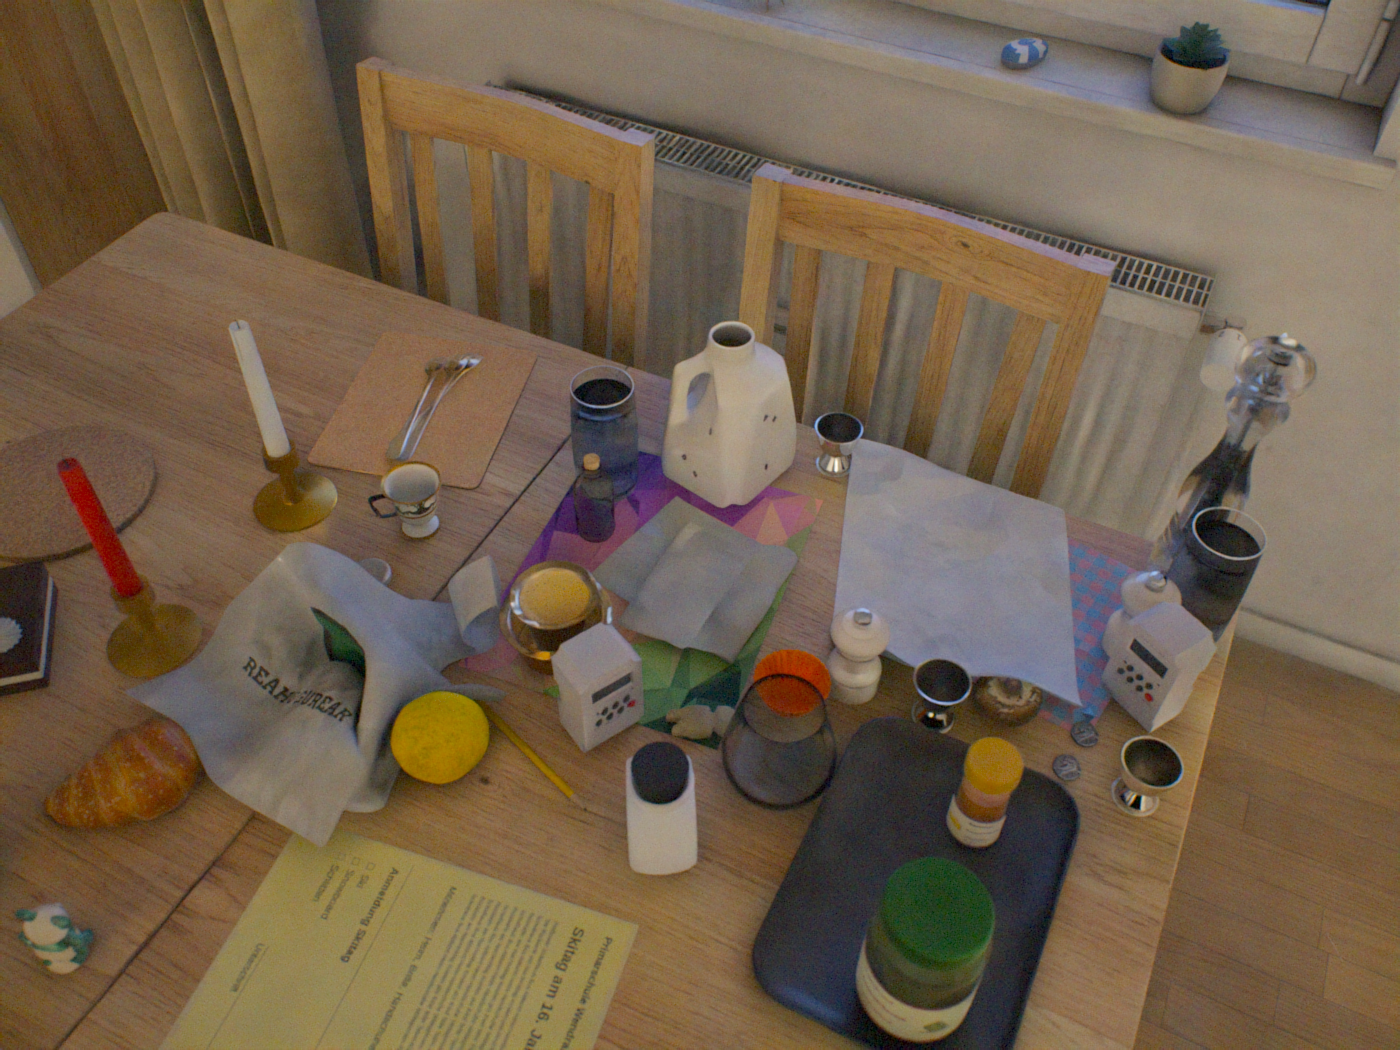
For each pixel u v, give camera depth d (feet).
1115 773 3.507
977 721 3.618
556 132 4.867
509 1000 3.033
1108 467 6.075
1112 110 5.251
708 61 6.070
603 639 3.349
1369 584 6.370
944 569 4.012
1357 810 6.202
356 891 3.220
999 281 4.403
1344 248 5.296
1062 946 3.154
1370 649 6.643
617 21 6.152
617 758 3.509
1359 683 6.739
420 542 4.061
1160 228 5.600
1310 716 6.584
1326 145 5.036
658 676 3.704
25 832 3.323
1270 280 5.533
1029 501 4.233
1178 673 3.362
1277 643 6.849
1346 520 6.179
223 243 5.194
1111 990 3.080
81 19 7.154
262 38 6.214
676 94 6.278
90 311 4.862
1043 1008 3.045
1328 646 6.705
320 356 4.702
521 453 4.358
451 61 6.789
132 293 4.947
